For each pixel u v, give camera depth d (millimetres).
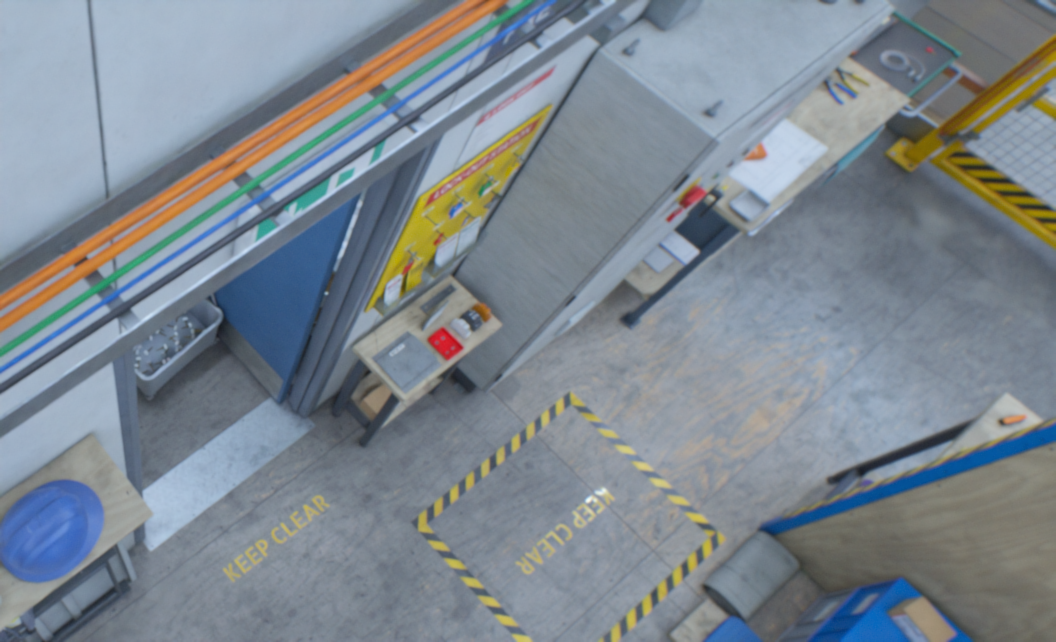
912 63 3668
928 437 3293
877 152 4513
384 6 1464
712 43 2401
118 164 1315
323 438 3932
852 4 2447
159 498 3833
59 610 3404
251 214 1693
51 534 1956
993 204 4277
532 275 3168
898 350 4036
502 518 3754
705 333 4101
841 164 3519
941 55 3682
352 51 1421
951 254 4244
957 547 2953
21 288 1262
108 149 1267
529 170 2880
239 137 1401
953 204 4366
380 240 2574
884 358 4021
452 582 3645
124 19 1070
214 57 1258
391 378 3272
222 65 1288
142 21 1094
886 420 3893
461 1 1640
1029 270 4195
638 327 4124
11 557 1975
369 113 1770
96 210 1293
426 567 3675
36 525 1960
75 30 1029
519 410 3963
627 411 3946
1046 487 2589
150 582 3680
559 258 3001
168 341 4056
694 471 3819
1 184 1169
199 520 3788
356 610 3608
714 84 2340
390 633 3565
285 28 1320
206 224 1682
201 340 3888
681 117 2309
